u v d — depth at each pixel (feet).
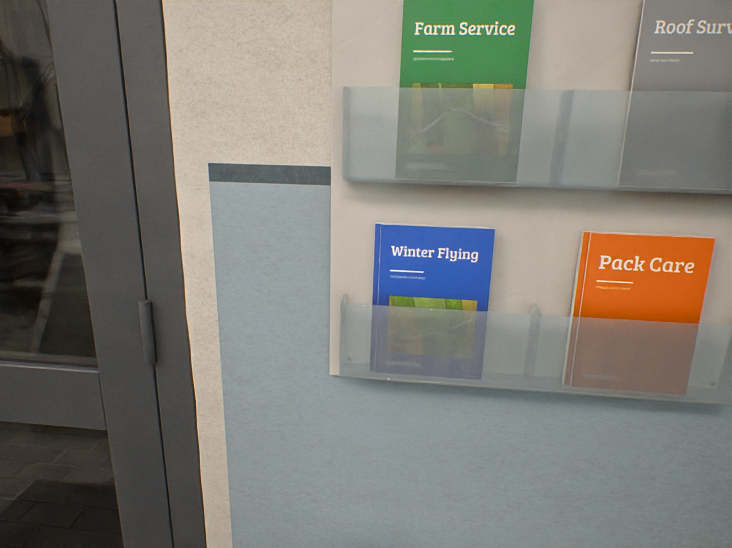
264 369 2.374
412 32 1.821
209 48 1.979
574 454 2.318
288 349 2.328
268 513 2.622
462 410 2.318
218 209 2.168
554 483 2.375
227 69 1.994
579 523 2.424
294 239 2.169
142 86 2.058
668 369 2.048
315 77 1.965
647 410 2.214
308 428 2.442
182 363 2.423
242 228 2.181
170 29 1.975
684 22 1.719
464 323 2.102
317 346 2.306
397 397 2.336
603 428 2.263
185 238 2.226
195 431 2.533
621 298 2.007
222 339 2.352
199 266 2.257
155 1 1.957
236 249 2.213
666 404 2.195
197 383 2.439
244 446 2.516
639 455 2.282
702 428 2.209
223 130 2.067
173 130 2.092
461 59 1.823
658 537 2.396
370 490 2.506
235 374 2.400
